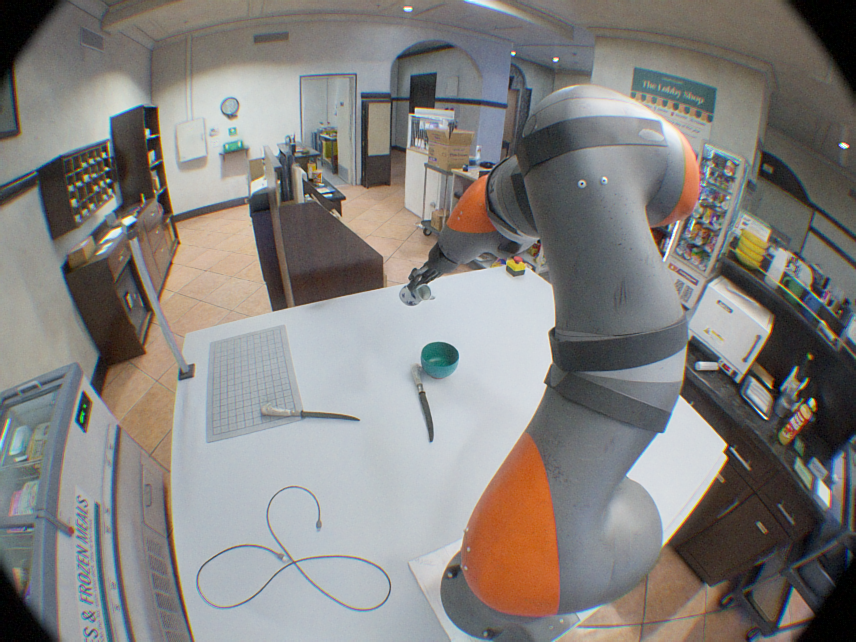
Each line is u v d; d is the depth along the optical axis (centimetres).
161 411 160.3
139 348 191.9
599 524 22.6
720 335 92.0
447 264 74.9
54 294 114.3
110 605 35.6
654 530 23.2
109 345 174.5
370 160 514.9
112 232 181.7
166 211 323.9
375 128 484.5
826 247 249.3
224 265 309.6
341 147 565.2
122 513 72.7
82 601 25.8
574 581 21.1
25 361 76.0
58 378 68.1
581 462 23.1
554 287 28.9
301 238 123.0
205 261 317.2
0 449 37.5
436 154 307.6
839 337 49.7
